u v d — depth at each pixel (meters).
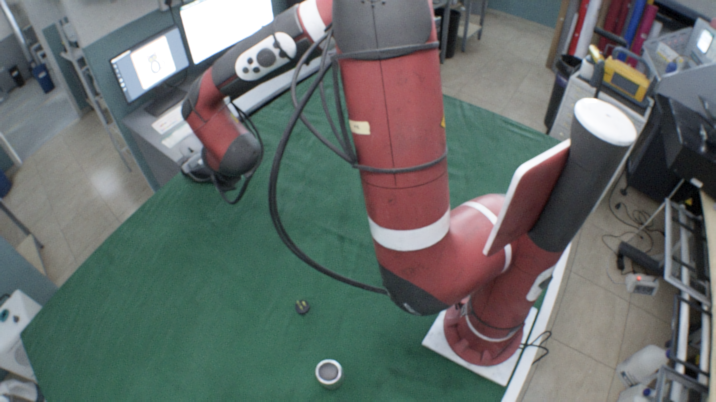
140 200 2.113
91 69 1.244
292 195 1.086
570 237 0.432
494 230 0.406
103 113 2.761
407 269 0.436
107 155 2.492
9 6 3.568
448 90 2.932
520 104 2.826
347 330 0.801
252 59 0.462
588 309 1.565
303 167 1.169
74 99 2.866
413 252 0.417
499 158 1.198
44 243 1.845
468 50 3.579
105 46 1.219
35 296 1.305
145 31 1.373
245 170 0.627
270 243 0.966
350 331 0.799
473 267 0.483
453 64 3.302
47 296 1.384
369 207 0.411
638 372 1.158
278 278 0.893
